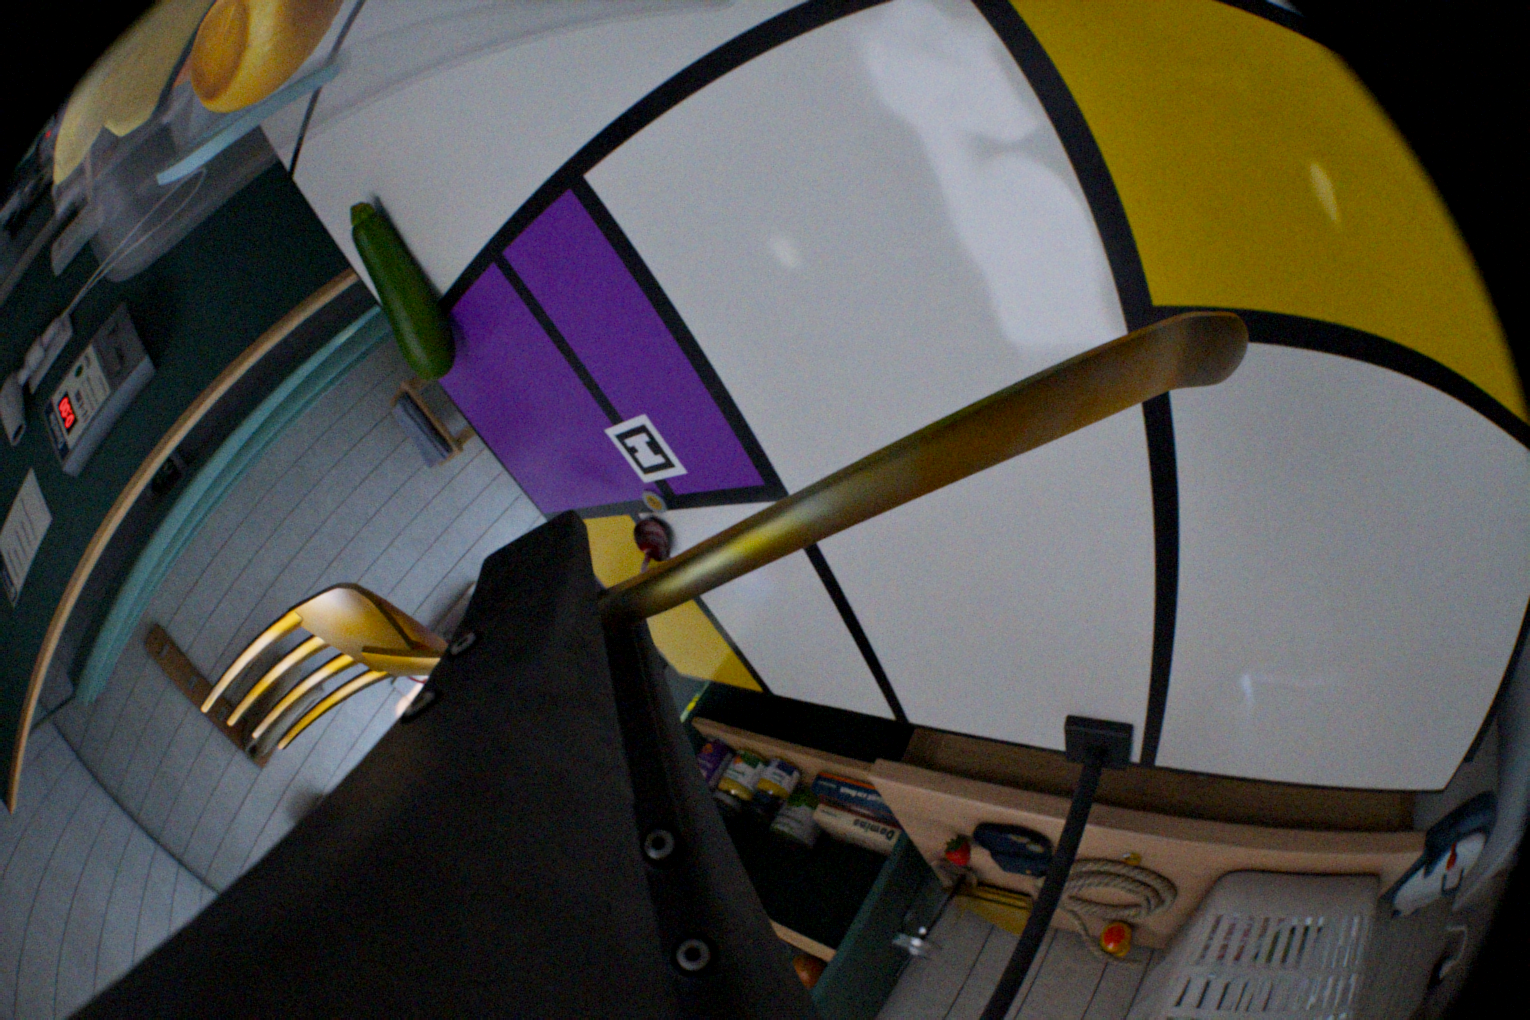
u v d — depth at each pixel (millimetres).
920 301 226
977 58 109
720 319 298
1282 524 169
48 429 273
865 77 142
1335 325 79
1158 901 446
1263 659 226
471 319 411
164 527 933
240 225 560
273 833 1447
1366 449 98
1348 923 151
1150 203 118
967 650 409
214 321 595
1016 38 90
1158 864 402
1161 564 245
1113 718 360
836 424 317
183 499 968
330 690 1640
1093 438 224
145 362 451
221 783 1310
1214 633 246
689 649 711
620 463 472
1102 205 135
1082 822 346
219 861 1259
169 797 1133
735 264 261
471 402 523
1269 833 285
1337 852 203
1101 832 422
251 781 1402
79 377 314
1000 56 102
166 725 1154
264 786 1439
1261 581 199
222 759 1322
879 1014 797
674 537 520
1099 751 373
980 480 288
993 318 211
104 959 347
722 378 336
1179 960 339
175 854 1112
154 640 1114
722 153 206
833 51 136
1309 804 268
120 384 409
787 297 264
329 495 1594
